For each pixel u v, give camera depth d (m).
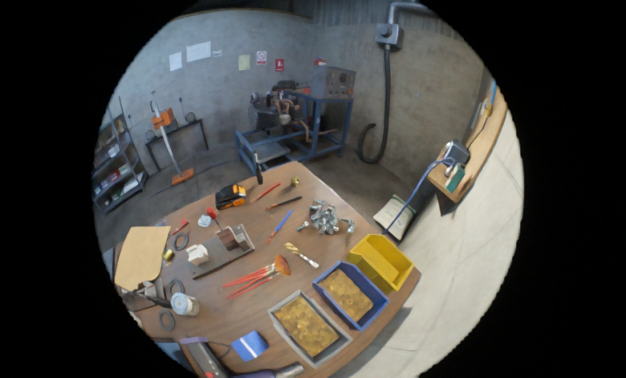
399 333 0.178
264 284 0.330
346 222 0.492
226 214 0.477
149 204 1.419
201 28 1.001
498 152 0.189
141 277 0.221
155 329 0.127
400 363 0.089
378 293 0.264
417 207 1.769
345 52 1.900
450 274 0.197
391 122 1.965
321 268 0.375
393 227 1.414
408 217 1.478
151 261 0.280
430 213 0.927
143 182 1.577
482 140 0.349
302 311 0.273
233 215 0.477
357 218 0.506
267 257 0.387
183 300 0.207
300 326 0.241
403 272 0.321
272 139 1.713
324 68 1.316
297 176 0.606
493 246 0.103
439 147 1.481
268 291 0.317
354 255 0.363
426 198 1.911
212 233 0.416
